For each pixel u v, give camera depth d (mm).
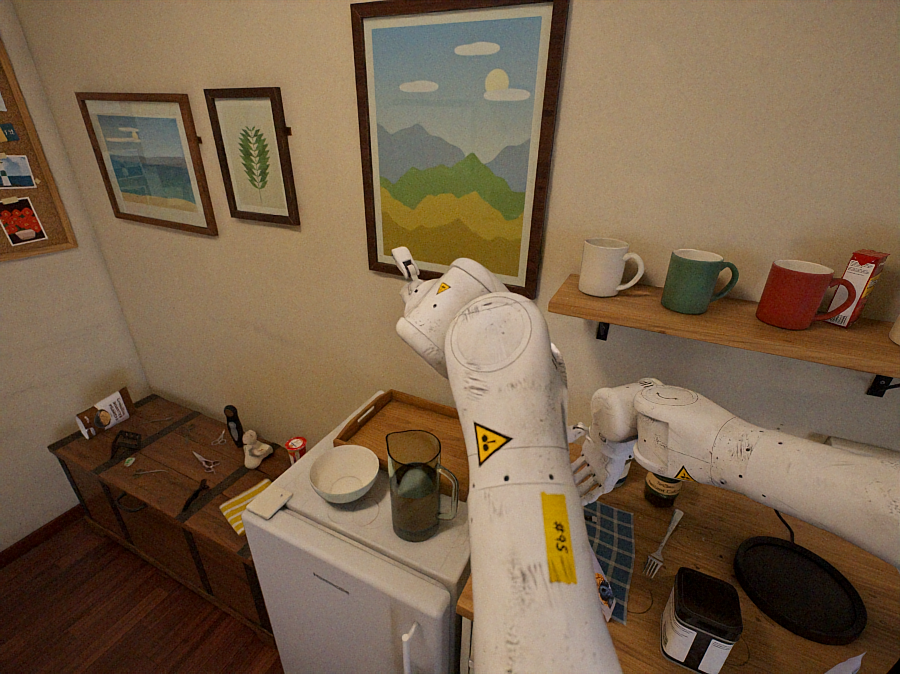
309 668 1075
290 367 1507
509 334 319
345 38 955
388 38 907
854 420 817
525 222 933
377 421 1168
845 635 668
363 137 1011
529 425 293
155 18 1162
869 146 663
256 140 1165
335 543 844
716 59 700
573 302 784
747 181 744
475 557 278
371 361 1320
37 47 1419
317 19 966
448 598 756
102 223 1662
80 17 1282
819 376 813
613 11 733
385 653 861
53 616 1514
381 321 1238
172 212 1439
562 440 306
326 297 1296
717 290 830
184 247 1500
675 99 743
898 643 681
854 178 684
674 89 738
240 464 1551
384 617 805
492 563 263
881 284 721
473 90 873
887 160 661
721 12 676
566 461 301
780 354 658
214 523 1324
